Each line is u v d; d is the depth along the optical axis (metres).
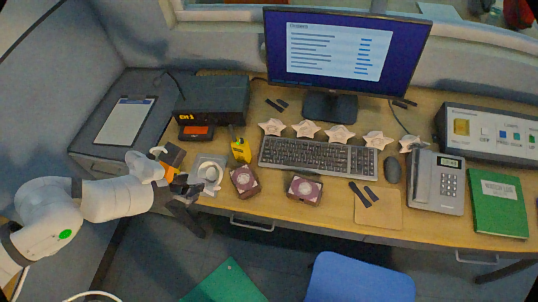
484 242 0.740
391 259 1.412
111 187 0.397
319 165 0.932
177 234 1.603
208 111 1.032
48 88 1.010
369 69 0.890
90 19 1.160
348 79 0.945
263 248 1.514
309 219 0.844
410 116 1.051
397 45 0.795
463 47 0.970
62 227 0.299
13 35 0.803
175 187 0.538
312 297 0.951
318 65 0.932
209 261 1.495
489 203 0.789
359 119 1.064
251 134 1.066
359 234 0.853
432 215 0.811
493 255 0.794
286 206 0.876
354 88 0.968
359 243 1.482
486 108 0.912
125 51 1.366
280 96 1.178
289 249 1.498
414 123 1.029
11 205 0.891
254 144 1.036
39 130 0.996
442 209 0.798
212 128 1.071
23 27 0.839
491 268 1.304
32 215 0.285
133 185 0.434
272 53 0.941
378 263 1.408
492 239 0.741
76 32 1.098
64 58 1.063
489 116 0.902
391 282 0.951
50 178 0.337
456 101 1.079
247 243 1.538
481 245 0.736
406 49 0.796
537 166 0.831
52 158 1.076
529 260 0.890
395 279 0.956
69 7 1.031
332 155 0.949
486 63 0.967
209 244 1.553
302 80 1.001
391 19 0.739
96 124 1.211
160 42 1.270
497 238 0.740
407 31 0.751
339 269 0.999
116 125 1.184
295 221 0.868
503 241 0.731
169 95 1.277
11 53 0.813
